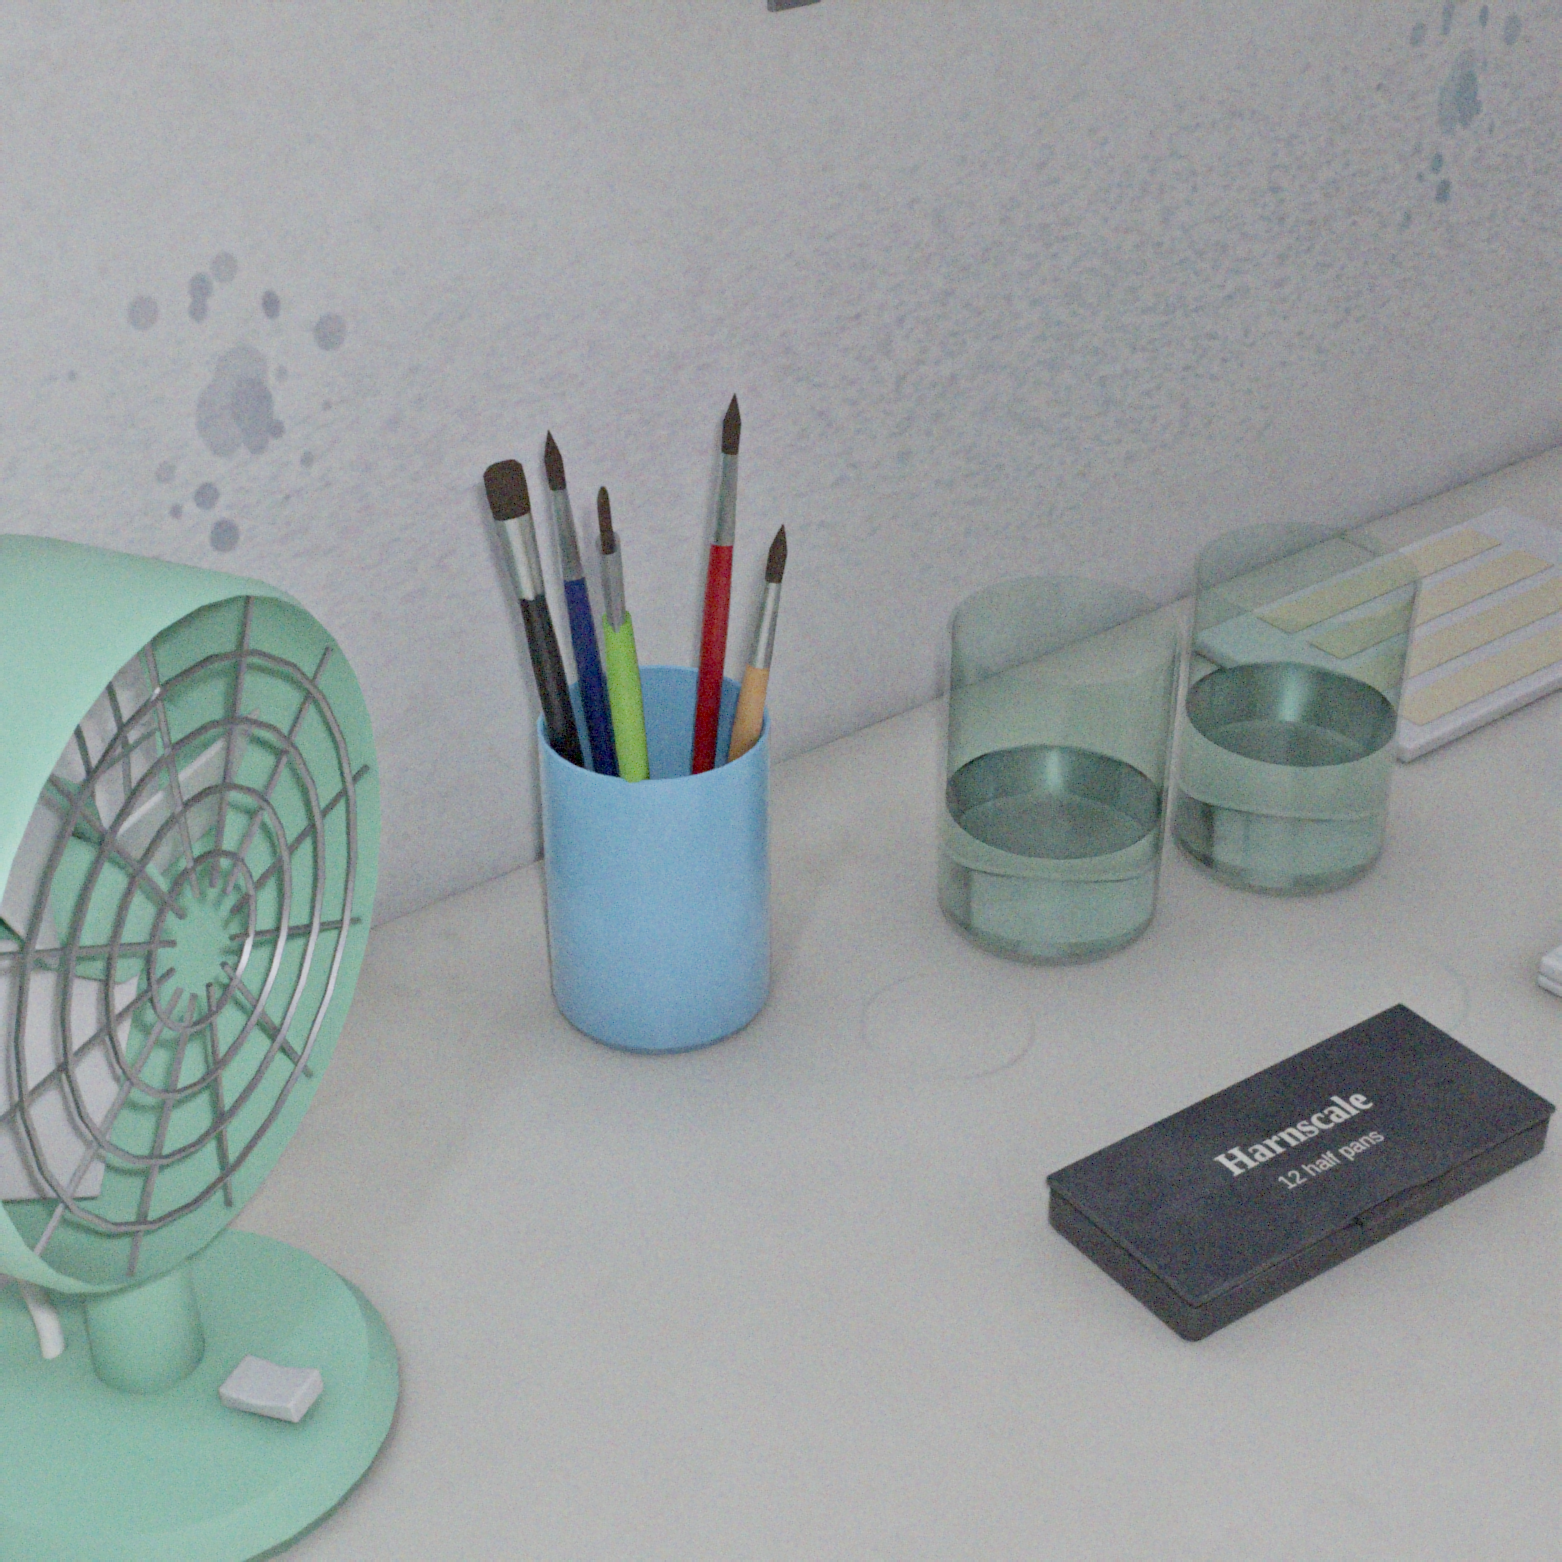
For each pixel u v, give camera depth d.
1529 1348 0.688
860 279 0.884
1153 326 0.989
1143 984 0.827
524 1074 0.788
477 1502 0.642
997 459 0.965
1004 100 0.891
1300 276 1.031
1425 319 1.096
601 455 0.845
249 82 0.711
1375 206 1.042
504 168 0.775
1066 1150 0.758
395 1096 0.779
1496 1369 0.682
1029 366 0.955
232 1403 0.641
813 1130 0.765
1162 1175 0.721
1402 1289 0.708
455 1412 0.668
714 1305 0.702
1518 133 1.082
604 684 0.790
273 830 0.652
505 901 0.867
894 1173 0.749
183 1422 0.638
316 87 0.725
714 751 0.798
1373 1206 0.711
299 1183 0.745
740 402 0.873
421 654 0.833
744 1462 0.654
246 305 0.740
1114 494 1.016
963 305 0.920
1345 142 1.014
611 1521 0.637
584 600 0.776
